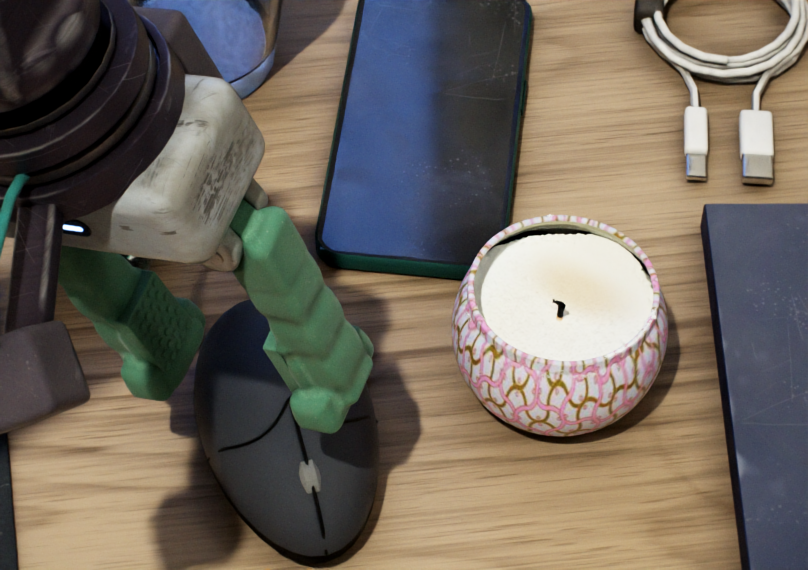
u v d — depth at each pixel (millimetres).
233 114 586
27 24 541
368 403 735
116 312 677
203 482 742
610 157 837
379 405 763
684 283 798
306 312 629
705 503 737
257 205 610
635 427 757
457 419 759
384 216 807
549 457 749
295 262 618
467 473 745
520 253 758
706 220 800
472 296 728
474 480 743
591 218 818
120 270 676
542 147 841
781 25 883
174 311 697
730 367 756
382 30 869
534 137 844
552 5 890
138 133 567
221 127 582
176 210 570
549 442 753
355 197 813
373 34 867
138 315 679
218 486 741
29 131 559
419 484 742
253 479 710
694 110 841
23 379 543
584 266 756
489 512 735
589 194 825
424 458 749
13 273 564
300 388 666
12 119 558
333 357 650
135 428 756
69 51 548
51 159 559
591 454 750
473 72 854
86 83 600
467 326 730
